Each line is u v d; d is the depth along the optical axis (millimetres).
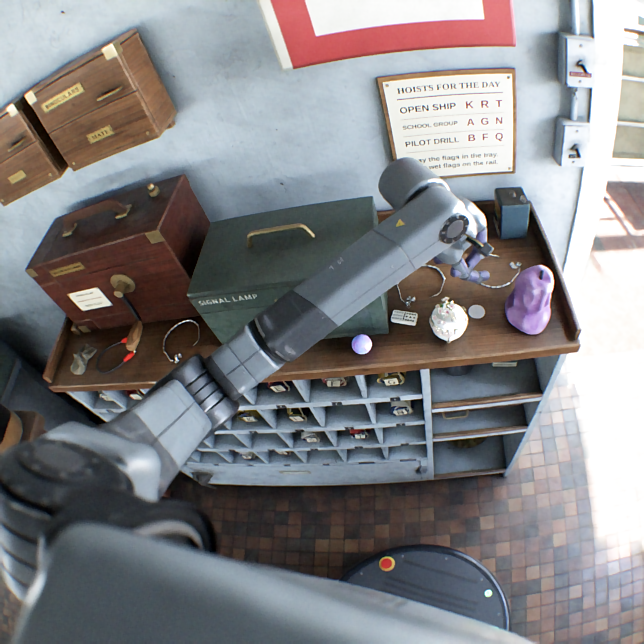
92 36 588
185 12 576
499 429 1078
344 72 691
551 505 1345
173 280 861
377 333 815
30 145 664
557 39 558
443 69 665
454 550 1144
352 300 557
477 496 1452
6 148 658
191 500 1708
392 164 574
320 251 731
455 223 521
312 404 966
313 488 1630
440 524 1429
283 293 735
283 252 752
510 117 721
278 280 715
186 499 1715
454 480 1512
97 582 121
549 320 742
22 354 1647
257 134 815
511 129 744
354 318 781
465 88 684
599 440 1420
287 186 928
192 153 852
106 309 953
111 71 560
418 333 799
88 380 940
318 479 1489
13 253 1101
